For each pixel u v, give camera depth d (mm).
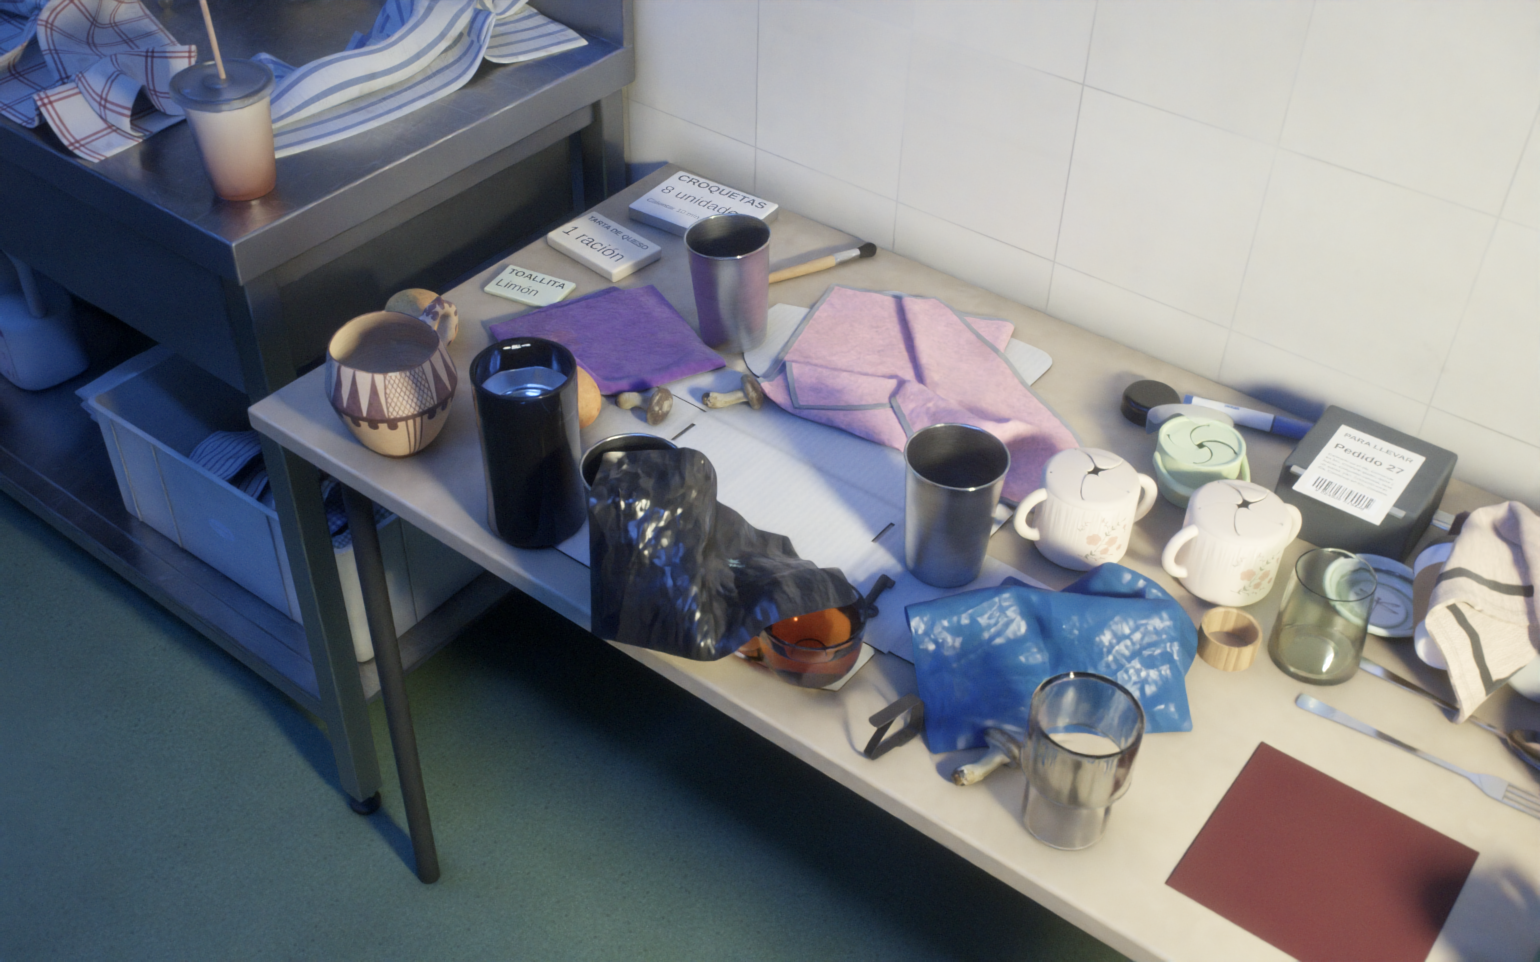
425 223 1770
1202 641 1275
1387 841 1142
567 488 1345
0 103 1704
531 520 1348
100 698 2245
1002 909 1991
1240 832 1146
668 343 1603
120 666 2293
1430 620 1209
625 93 1917
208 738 2190
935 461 1339
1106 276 1608
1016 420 1443
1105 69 1488
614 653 2327
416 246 1773
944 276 1727
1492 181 1314
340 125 1679
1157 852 1132
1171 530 1405
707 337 1603
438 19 1770
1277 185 1438
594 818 2092
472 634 2354
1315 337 1492
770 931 1961
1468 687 1209
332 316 1712
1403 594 1331
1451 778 1189
